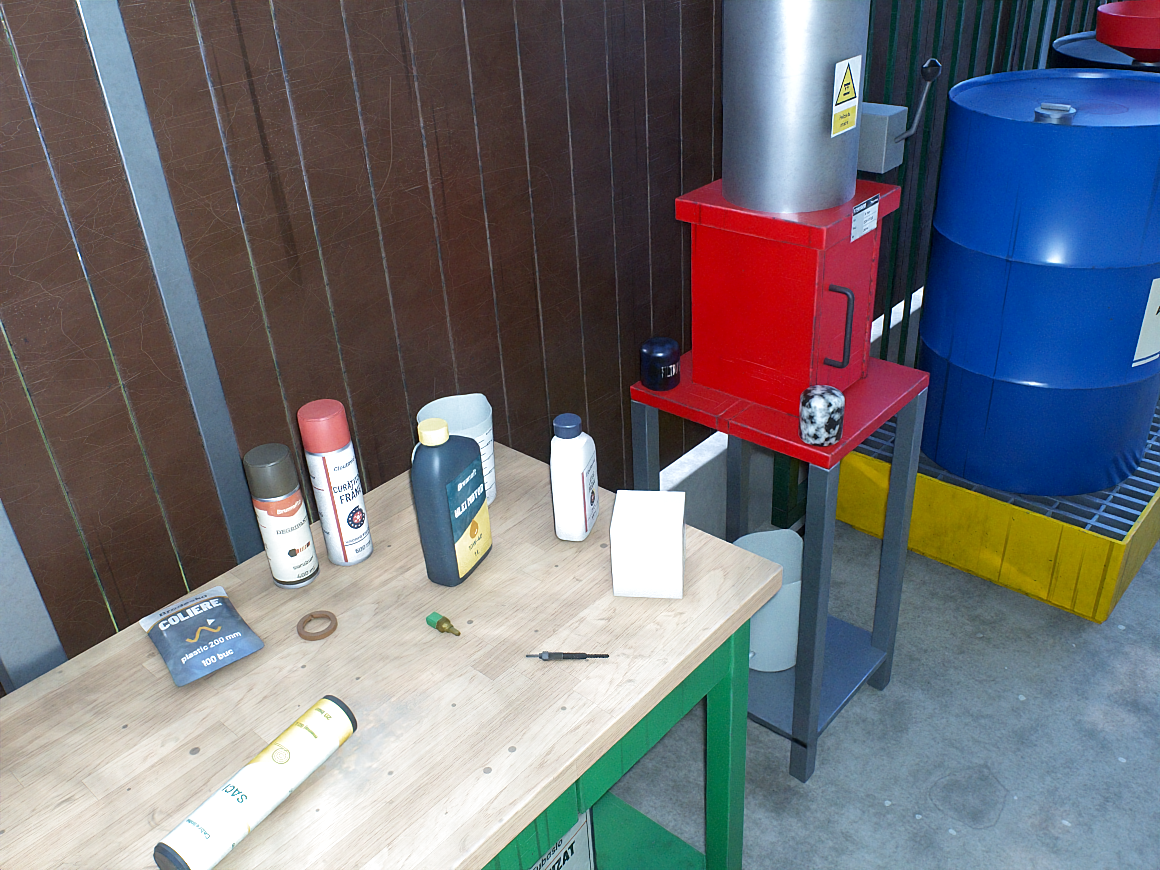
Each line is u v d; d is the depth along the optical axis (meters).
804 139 1.615
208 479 1.517
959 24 2.650
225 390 1.493
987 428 2.423
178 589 1.536
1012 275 2.227
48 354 1.285
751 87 1.606
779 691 2.188
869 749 2.189
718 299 1.836
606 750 1.164
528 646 1.272
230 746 1.156
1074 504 2.413
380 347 1.691
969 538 2.534
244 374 1.509
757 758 2.185
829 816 2.046
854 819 2.036
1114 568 2.306
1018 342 2.286
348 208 1.560
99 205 1.277
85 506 1.384
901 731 2.227
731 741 1.506
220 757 1.143
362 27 1.483
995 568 2.520
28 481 1.314
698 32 2.073
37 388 1.287
